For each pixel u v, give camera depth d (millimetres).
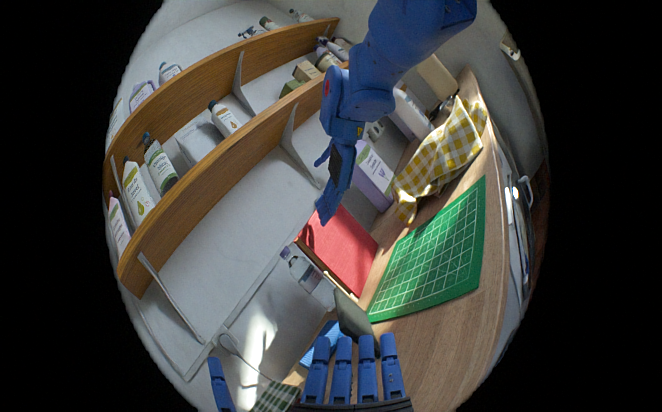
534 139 876
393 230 677
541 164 867
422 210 570
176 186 451
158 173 488
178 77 570
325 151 604
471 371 131
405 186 686
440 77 909
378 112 386
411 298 357
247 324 601
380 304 441
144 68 734
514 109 946
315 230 599
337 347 178
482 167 385
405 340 291
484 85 1047
